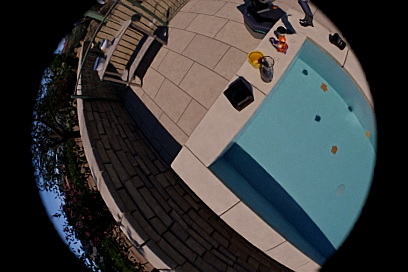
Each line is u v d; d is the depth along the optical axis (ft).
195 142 2.947
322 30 1.178
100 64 3.580
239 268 2.802
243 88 1.873
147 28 5.993
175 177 5.349
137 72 6.371
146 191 3.833
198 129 2.884
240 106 2.194
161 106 5.568
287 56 1.837
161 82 5.496
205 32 4.270
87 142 3.569
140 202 3.316
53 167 8.788
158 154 5.808
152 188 4.092
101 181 3.103
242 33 3.617
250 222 2.482
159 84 5.561
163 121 5.571
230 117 2.538
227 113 2.558
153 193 3.946
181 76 4.971
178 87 5.074
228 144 2.808
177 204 4.249
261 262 3.330
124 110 6.760
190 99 4.858
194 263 2.493
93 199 6.087
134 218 2.767
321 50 1.473
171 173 5.410
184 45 4.784
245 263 3.070
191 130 4.955
